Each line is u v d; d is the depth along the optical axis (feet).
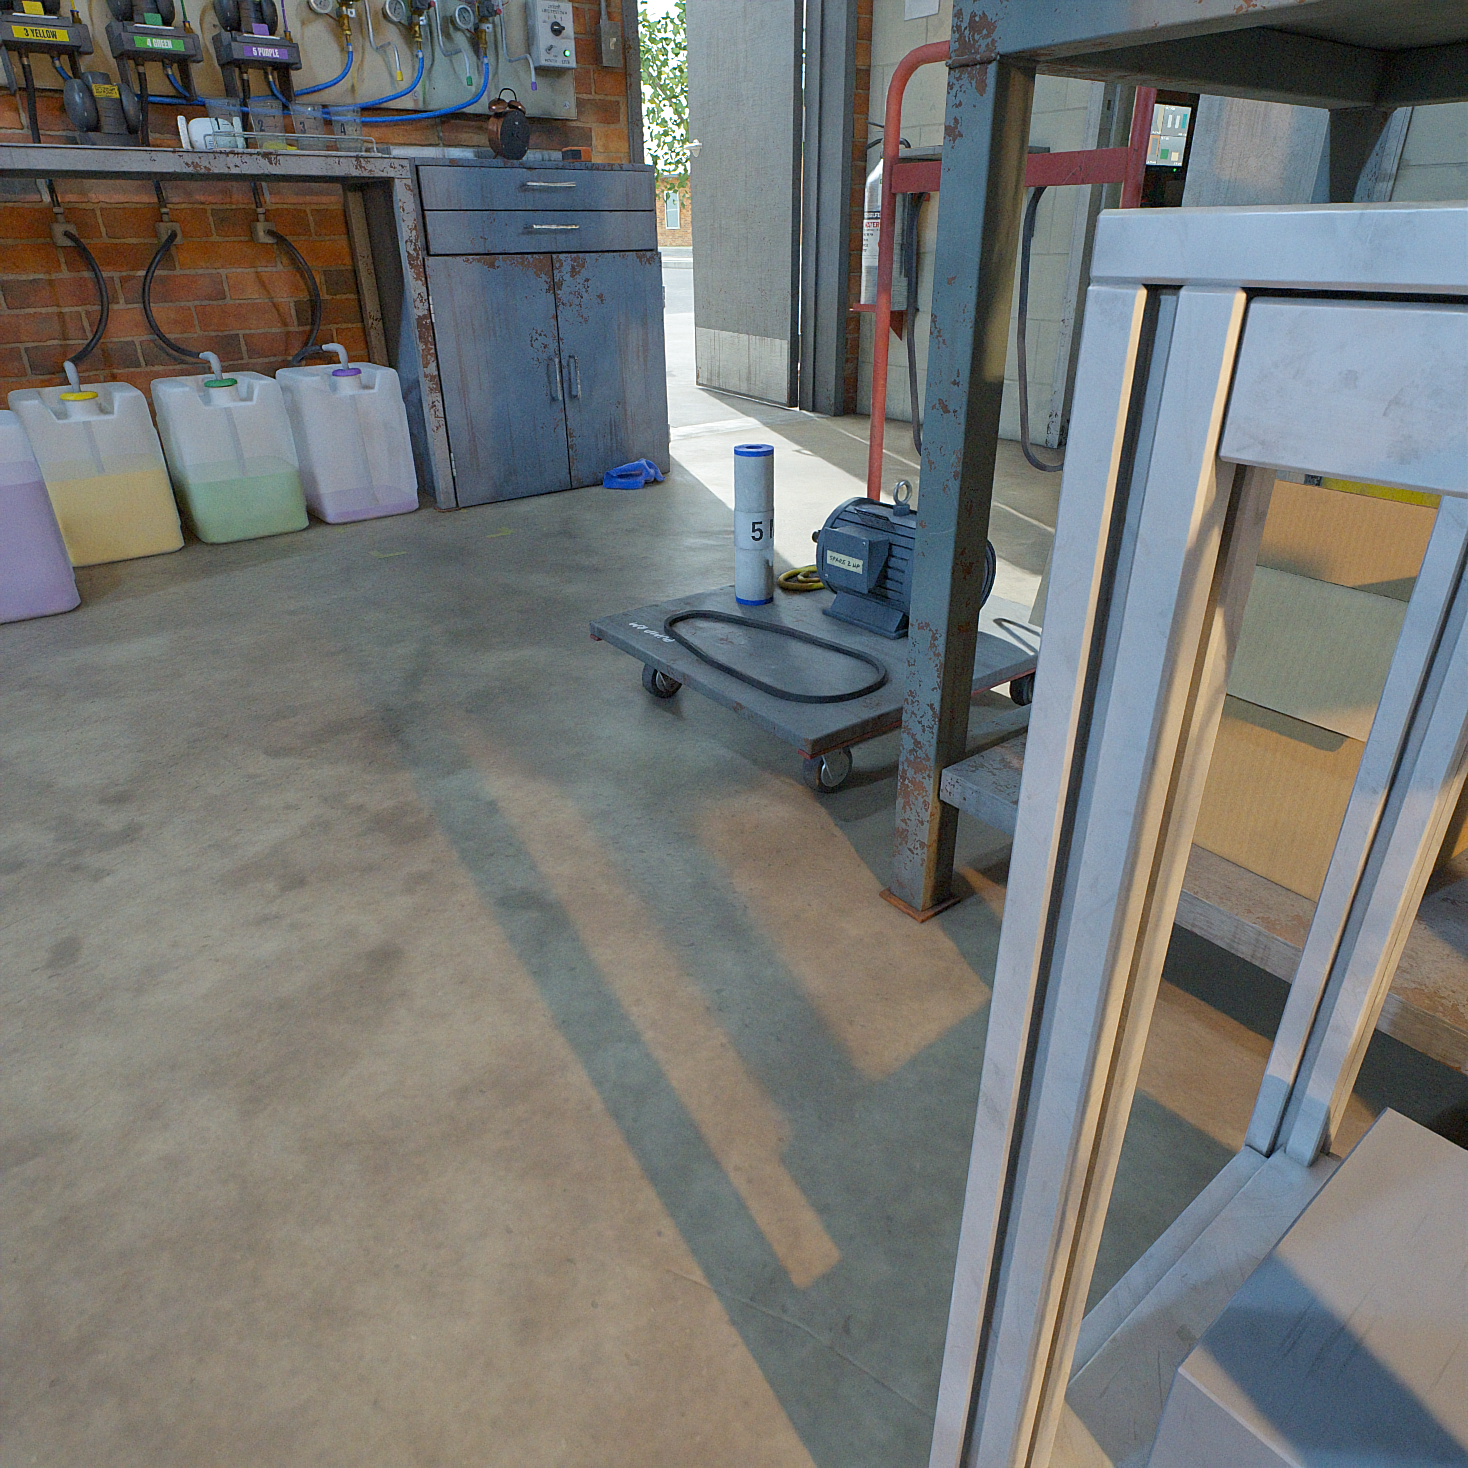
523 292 8.834
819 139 12.328
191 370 8.840
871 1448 2.069
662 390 10.038
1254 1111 2.154
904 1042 3.100
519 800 4.451
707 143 14.201
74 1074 3.019
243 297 8.887
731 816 4.309
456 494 9.131
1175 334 0.770
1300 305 0.704
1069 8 2.299
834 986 3.333
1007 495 9.431
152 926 3.664
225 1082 2.984
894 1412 2.131
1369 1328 1.452
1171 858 1.012
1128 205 4.238
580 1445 2.080
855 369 13.518
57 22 7.039
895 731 5.022
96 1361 2.246
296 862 4.029
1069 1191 1.166
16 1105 2.913
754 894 3.801
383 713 5.276
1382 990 1.944
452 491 9.077
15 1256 2.480
